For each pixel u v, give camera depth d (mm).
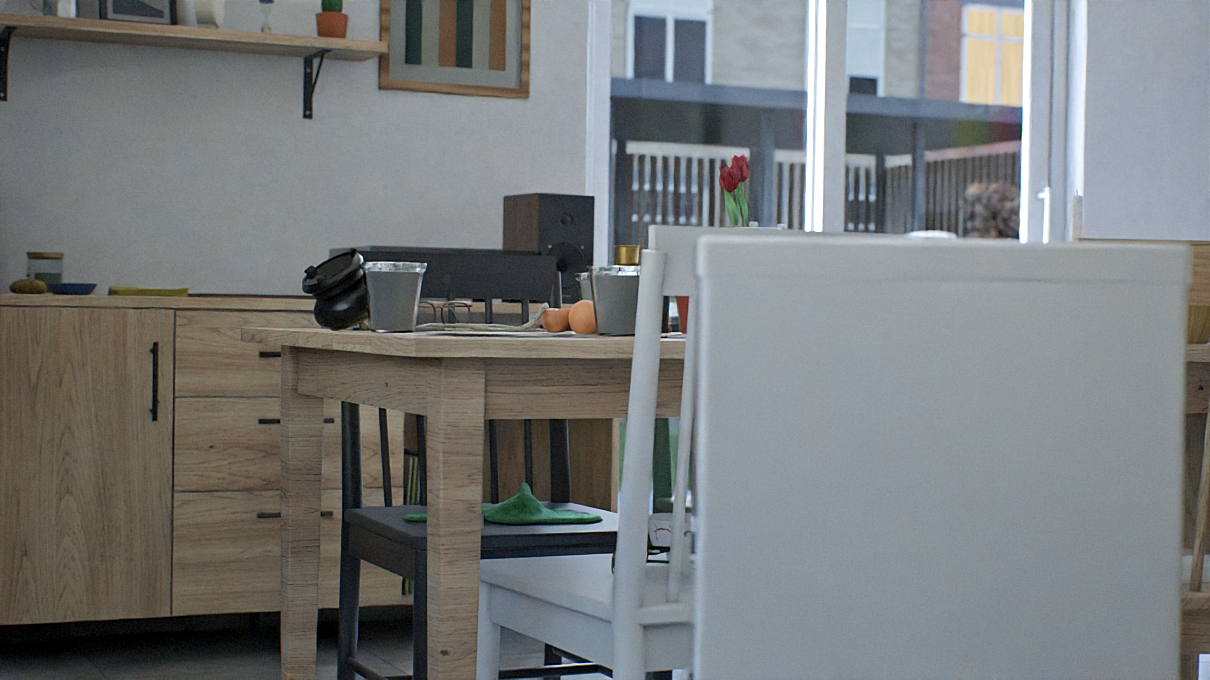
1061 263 1404
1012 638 1408
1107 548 1406
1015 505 1406
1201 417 3004
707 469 1409
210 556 4133
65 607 4010
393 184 4773
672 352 2289
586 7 4977
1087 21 5634
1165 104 5759
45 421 3986
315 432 2877
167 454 4091
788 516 1408
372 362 2515
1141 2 5715
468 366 2237
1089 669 1407
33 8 4411
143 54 4515
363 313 2616
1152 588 1406
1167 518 1405
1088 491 1406
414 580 2758
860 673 1409
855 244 1406
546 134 4939
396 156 4774
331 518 4241
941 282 1405
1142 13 5717
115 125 4492
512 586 2360
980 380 1405
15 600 3968
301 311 4613
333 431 4239
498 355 2198
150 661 4182
